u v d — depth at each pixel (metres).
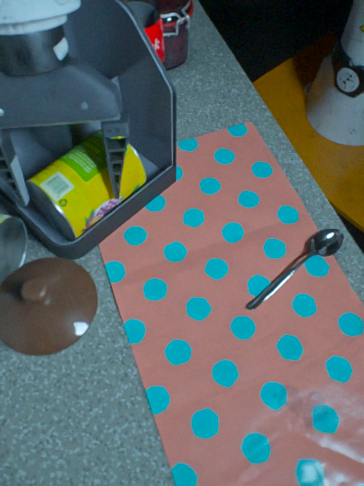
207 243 0.480
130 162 0.449
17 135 0.513
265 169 0.534
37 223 0.482
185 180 0.523
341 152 0.730
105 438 0.382
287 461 0.374
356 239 1.543
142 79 0.425
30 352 0.310
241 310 0.442
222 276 0.460
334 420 0.391
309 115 0.762
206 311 0.441
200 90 0.602
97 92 0.358
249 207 0.503
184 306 0.443
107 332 0.429
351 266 0.470
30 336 0.311
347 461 0.375
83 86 0.354
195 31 0.667
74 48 0.480
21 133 0.516
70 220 0.422
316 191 0.519
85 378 0.407
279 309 0.443
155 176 0.518
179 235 0.483
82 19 0.434
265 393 0.401
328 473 0.370
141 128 0.491
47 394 0.400
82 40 0.460
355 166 0.715
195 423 0.388
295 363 0.416
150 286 0.451
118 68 0.444
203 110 0.583
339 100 0.692
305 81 0.816
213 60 0.634
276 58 2.023
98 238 0.468
